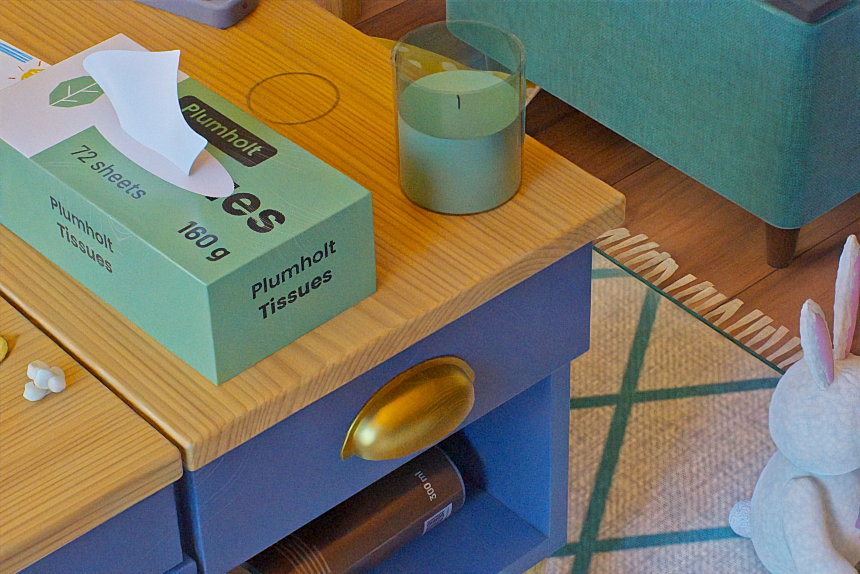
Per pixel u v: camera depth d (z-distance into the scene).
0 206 1.331
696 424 1.845
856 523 1.648
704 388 1.879
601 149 2.160
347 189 1.241
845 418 1.580
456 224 1.332
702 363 1.903
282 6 1.527
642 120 2.008
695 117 1.948
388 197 1.355
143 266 1.223
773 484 1.653
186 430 1.197
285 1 1.532
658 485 1.790
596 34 2.005
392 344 1.265
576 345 1.419
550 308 1.380
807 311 1.527
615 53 1.996
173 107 1.251
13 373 1.236
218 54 1.483
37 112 1.307
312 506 1.312
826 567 1.609
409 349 1.303
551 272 1.363
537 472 1.519
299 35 1.498
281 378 1.228
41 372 1.209
